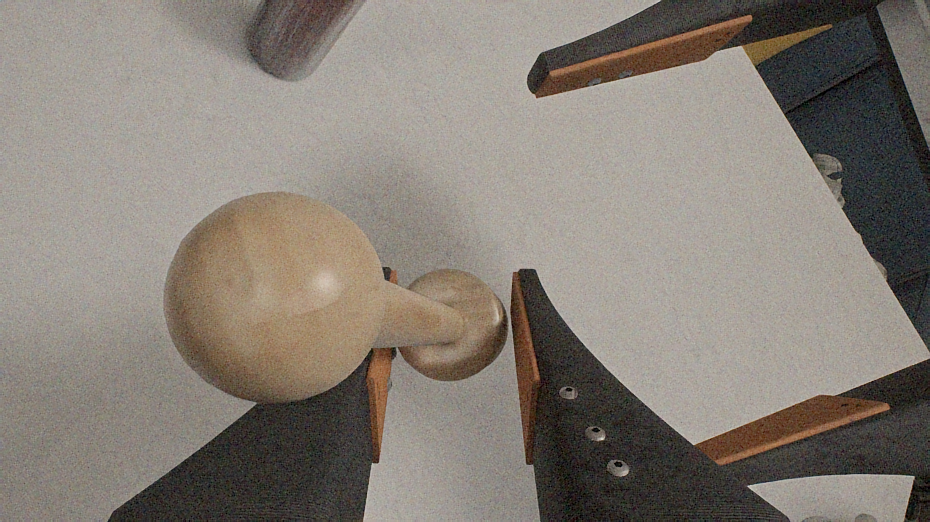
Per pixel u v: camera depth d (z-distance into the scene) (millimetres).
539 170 632
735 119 880
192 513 69
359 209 504
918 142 140
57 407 358
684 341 681
